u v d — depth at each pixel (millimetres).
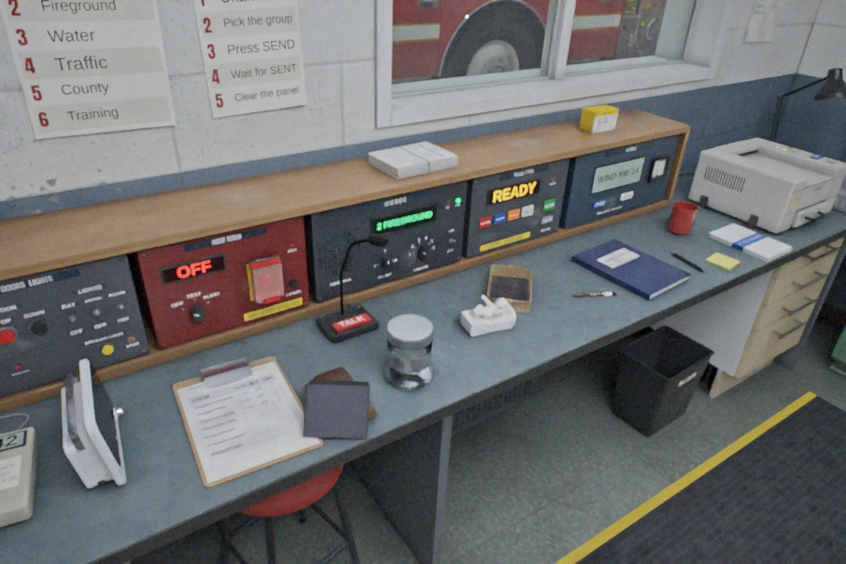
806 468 2186
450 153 1676
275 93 1490
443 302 1646
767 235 2102
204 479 1094
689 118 2534
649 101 2335
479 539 1881
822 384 2608
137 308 1294
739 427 2358
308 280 1569
